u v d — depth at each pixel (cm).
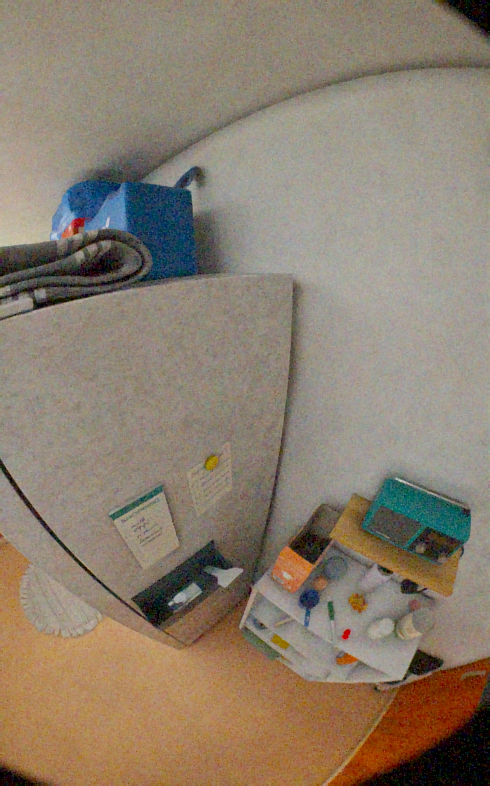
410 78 12.3
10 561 129.2
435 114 13.8
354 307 41.2
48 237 138.8
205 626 89.1
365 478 48.7
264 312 40.0
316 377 53.2
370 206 31.2
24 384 18.9
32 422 20.1
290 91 27.5
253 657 78.7
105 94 26.4
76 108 28.3
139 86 26.0
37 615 94.2
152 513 33.9
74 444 23.7
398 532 33.5
